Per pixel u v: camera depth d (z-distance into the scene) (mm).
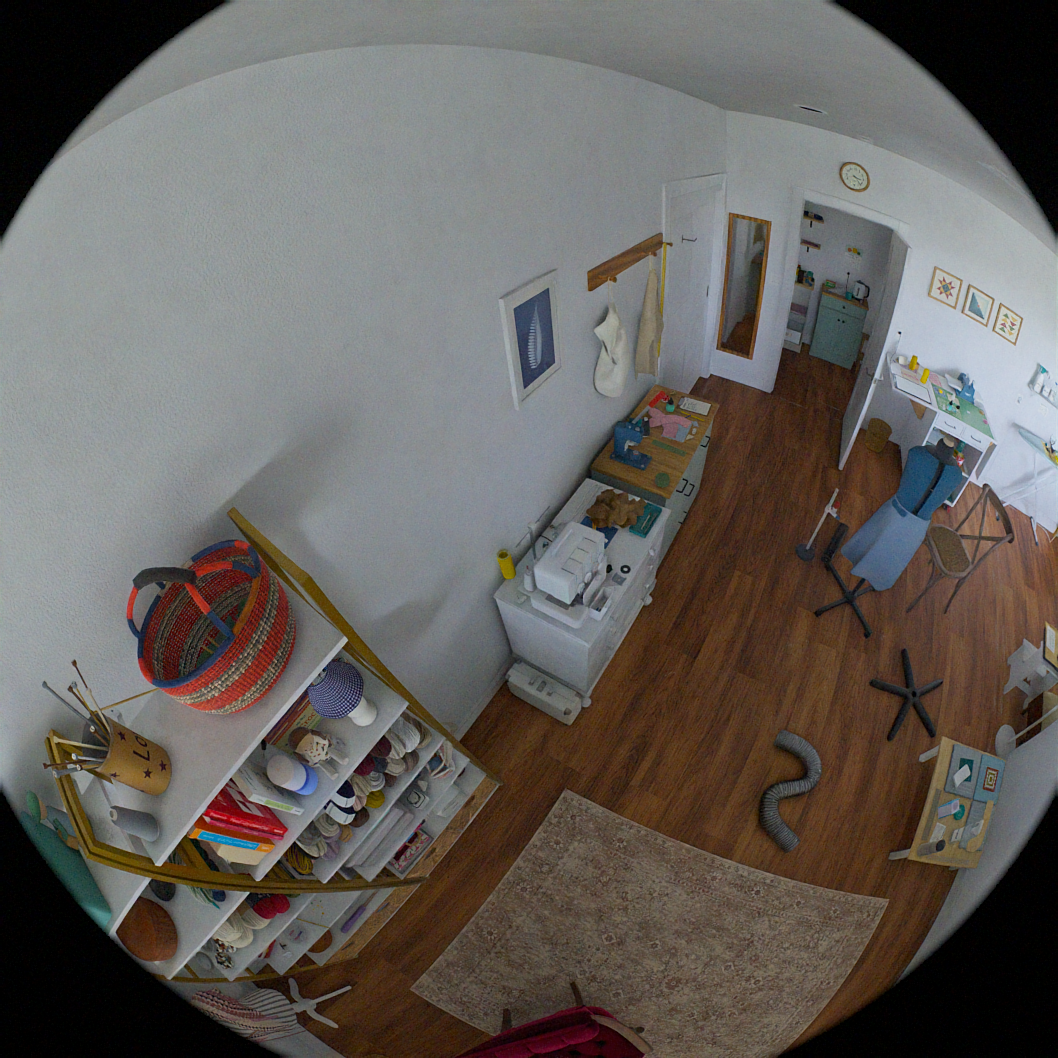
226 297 616
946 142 577
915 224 2027
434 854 1619
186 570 516
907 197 1912
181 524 698
